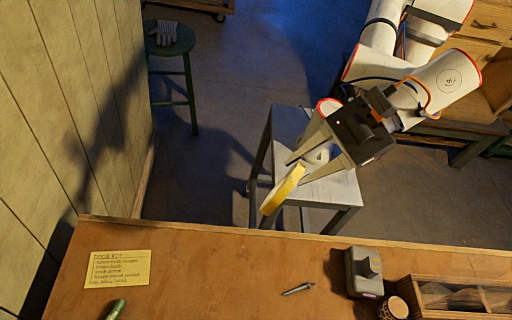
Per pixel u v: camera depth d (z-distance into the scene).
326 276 0.762
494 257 0.874
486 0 1.413
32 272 0.687
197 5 2.787
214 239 0.771
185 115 2.213
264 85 2.551
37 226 0.686
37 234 0.690
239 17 3.108
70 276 0.670
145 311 0.654
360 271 0.735
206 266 0.729
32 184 0.647
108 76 1.022
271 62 2.752
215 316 0.670
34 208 0.665
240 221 1.798
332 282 0.756
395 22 0.731
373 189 2.097
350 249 0.770
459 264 0.843
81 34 0.791
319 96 2.583
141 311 0.653
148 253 0.723
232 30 2.950
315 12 3.428
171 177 1.895
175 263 0.722
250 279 0.728
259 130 2.245
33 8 0.579
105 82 1.001
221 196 1.874
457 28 0.841
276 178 1.115
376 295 0.715
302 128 1.286
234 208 1.841
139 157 1.624
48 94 0.667
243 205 1.863
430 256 0.843
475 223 2.069
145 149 1.752
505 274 0.848
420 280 0.716
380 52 0.634
